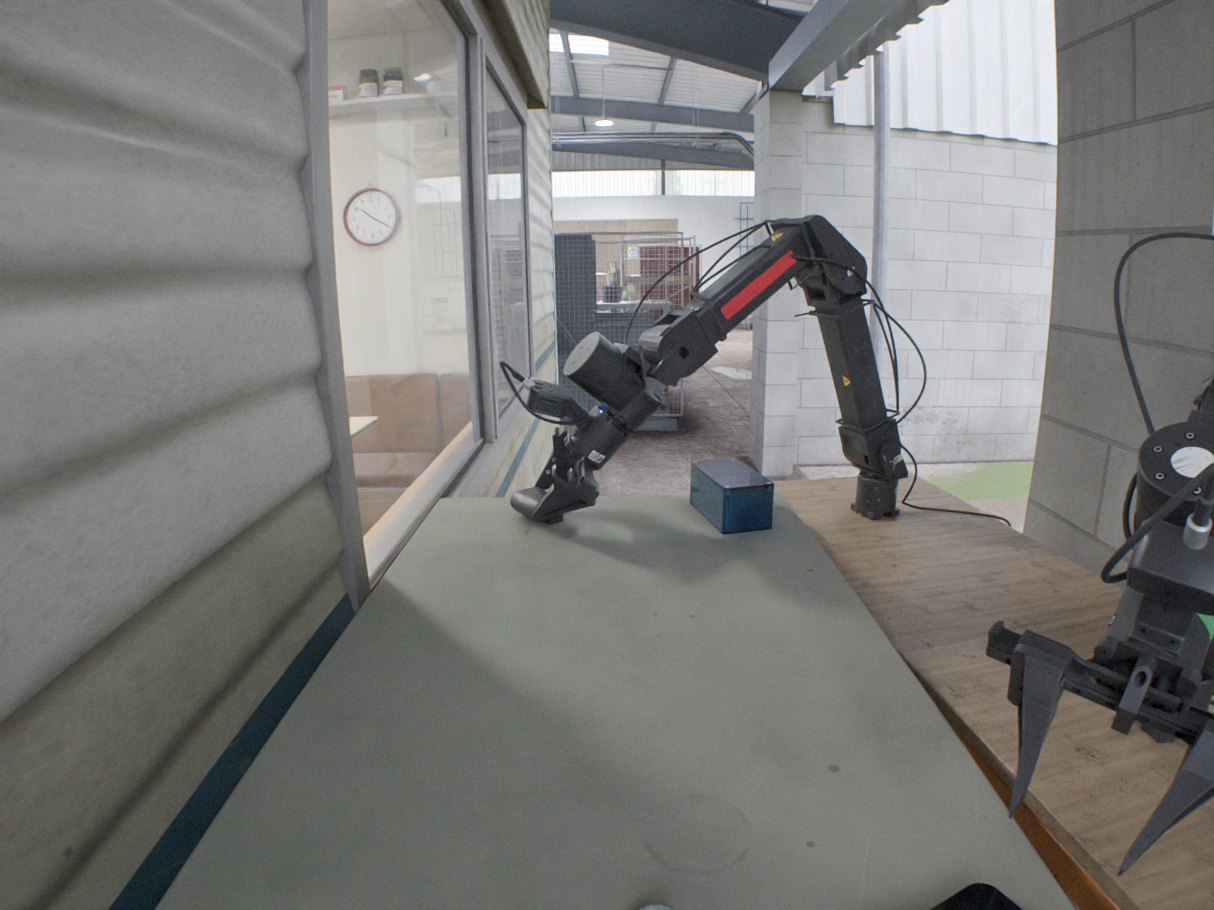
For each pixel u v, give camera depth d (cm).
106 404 32.6
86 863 28.3
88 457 31.5
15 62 24.0
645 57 1256.5
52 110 27.5
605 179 2097.7
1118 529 112.2
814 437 454.4
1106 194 110.5
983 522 92.7
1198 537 24.1
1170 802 24.5
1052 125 396.7
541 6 264.3
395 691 48.9
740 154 2065.4
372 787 38.7
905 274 426.4
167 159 37.8
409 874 32.2
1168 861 33.2
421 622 59.4
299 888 30.6
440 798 38.1
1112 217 109.6
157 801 35.0
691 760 41.5
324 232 60.8
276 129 51.0
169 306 39.3
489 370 149.3
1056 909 27.2
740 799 37.8
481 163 138.6
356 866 32.5
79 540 30.5
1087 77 110.3
